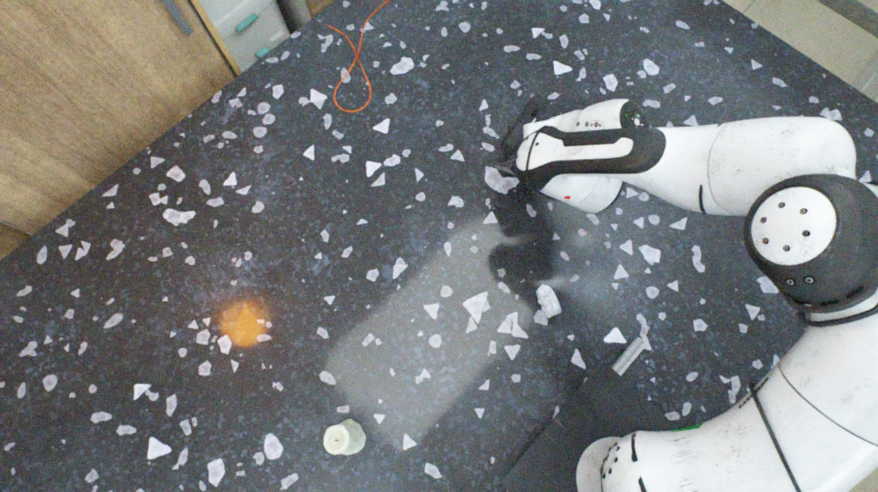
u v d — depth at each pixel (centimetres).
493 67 116.4
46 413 92.7
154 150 109.5
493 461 90.5
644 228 104.3
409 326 97.9
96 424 92.2
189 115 112.2
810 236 40.8
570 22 120.4
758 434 47.2
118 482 89.2
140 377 94.8
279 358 95.9
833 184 40.8
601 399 91.3
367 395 93.9
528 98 113.9
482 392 94.2
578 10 121.5
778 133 50.5
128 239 103.2
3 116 91.9
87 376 94.8
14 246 115.7
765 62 117.1
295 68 116.1
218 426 92.2
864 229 39.2
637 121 75.6
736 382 94.9
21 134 96.5
